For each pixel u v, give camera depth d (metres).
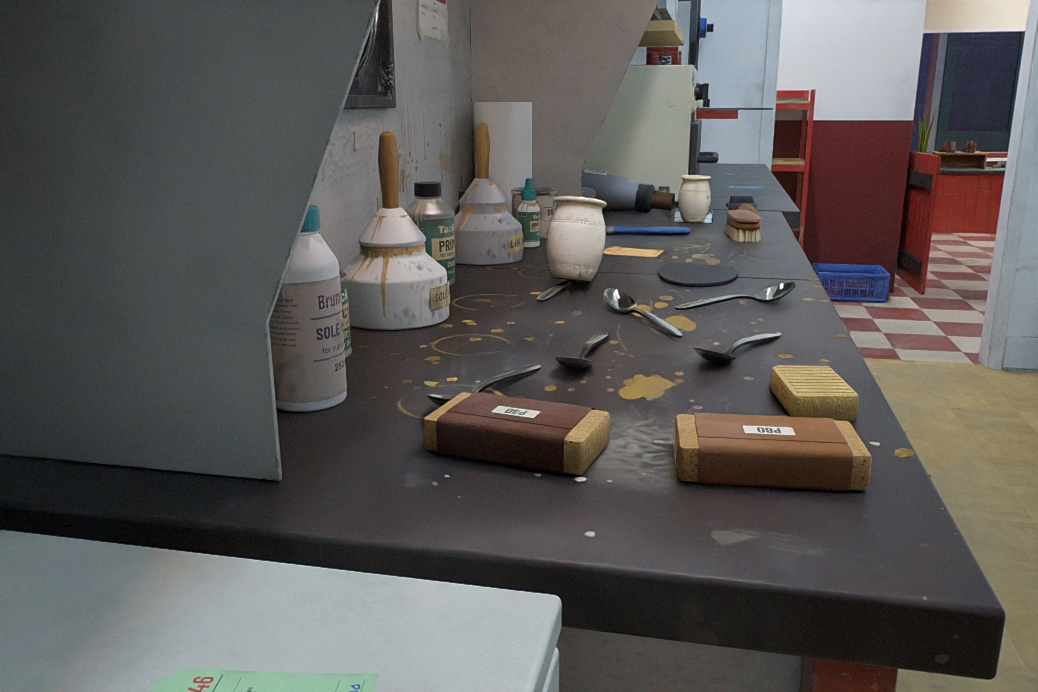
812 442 0.514
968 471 2.702
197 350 0.512
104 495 0.508
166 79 0.470
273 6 0.447
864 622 0.404
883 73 4.922
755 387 0.695
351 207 1.121
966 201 7.519
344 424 0.618
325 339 0.633
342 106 0.454
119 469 0.544
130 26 0.467
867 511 0.484
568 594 0.434
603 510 0.486
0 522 0.504
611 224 1.631
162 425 0.531
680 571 0.423
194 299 0.503
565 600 0.435
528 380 0.715
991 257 6.404
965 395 3.400
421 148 1.374
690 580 0.418
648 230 1.497
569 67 1.581
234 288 0.495
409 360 0.771
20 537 0.459
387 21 1.172
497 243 1.217
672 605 0.423
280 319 0.621
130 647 0.365
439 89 1.446
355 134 1.121
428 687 0.339
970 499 2.511
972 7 7.576
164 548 0.483
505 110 1.511
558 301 0.999
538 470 0.538
